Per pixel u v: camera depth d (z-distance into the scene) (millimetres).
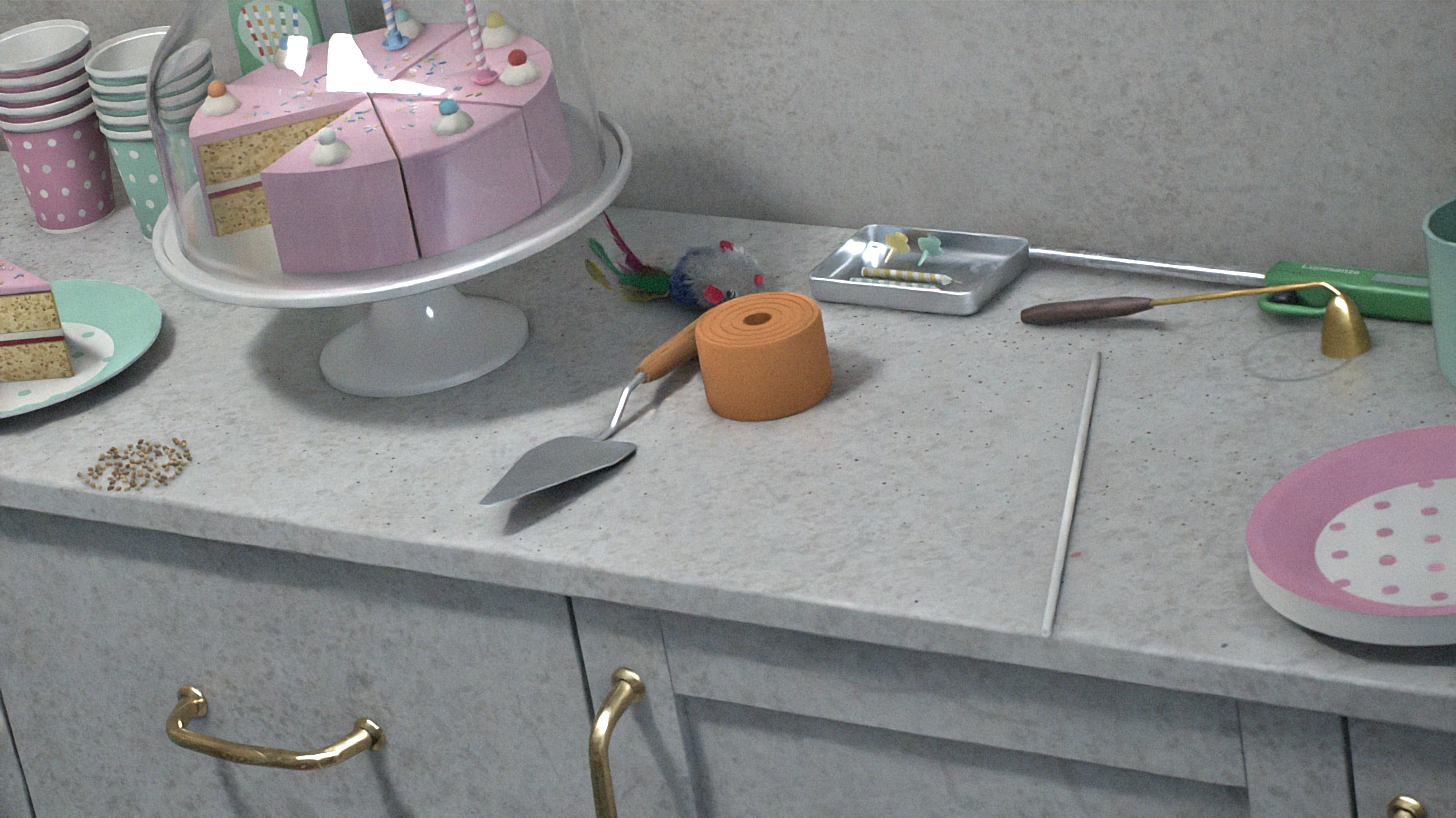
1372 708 1948
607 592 2196
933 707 2121
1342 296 2238
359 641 2340
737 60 2528
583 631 2237
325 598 2340
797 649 2156
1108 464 2186
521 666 2276
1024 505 2163
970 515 2165
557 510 2258
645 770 2259
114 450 2426
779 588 2134
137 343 2531
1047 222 2453
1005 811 2137
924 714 2127
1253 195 2362
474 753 2329
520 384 2408
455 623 2290
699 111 2563
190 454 2405
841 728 2175
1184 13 2333
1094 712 2063
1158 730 2045
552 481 2259
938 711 2121
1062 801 2112
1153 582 2066
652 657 2217
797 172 2542
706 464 2274
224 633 2401
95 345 2569
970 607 2079
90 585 2449
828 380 2320
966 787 2144
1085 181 2424
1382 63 2275
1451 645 1957
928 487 2201
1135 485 2159
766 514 2209
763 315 2324
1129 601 2054
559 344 2447
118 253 2698
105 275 2669
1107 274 2392
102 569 2436
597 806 2226
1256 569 2004
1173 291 2356
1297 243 2360
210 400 2469
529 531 2242
